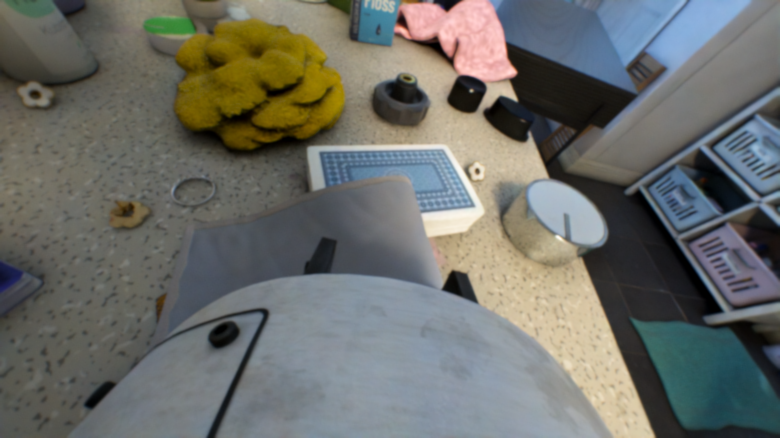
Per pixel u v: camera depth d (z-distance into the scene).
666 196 1.529
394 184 0.111
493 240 0.149
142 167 0.128
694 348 1.140
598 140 1.555
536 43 0.763
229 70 0.140
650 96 1.317
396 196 0.108
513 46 0.713
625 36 1.585
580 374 0.114
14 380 0.077
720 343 1.183
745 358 1.162
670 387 1.008
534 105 0.785
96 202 0.113
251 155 0.148
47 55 0.138
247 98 0.141
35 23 0.130
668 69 1.243
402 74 0.186
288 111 0.147
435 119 0.212
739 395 1.052
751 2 0.999
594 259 1.339
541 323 0.125
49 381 0.079
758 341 1.251
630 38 1.549
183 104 0.135
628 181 1.773
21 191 0.109
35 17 0.129
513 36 0.754
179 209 0.120
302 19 0.271
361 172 0.131
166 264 0.105
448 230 0.141
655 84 1.289
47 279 0.093
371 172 0.132
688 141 1.503
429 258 0.102
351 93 0.208
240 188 0.133
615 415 0.107
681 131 1.457
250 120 0.143
